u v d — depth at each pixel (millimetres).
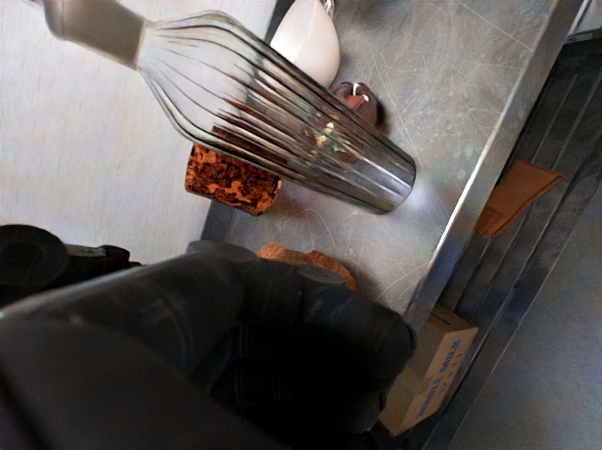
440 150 176
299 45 322
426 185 180
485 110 158
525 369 707
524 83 150
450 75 181
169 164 417
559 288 685
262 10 411
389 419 602
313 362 105
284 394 114
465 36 178
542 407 664
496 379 753
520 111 160
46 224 357
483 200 176
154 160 404
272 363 114
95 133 352
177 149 416
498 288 680
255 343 97
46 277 86
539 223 638
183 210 455
